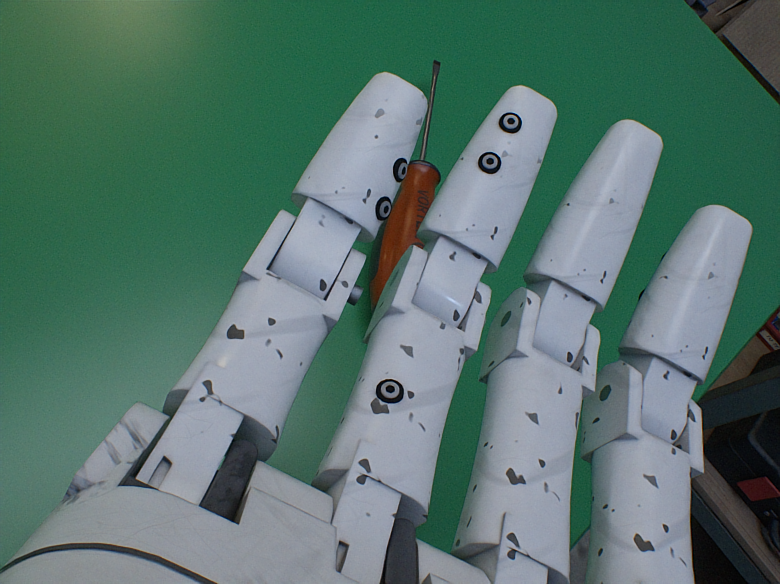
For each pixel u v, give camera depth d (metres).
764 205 0.377
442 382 0.083
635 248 0.314
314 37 0.295
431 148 0.292
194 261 0.222
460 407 0.236
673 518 0.086
